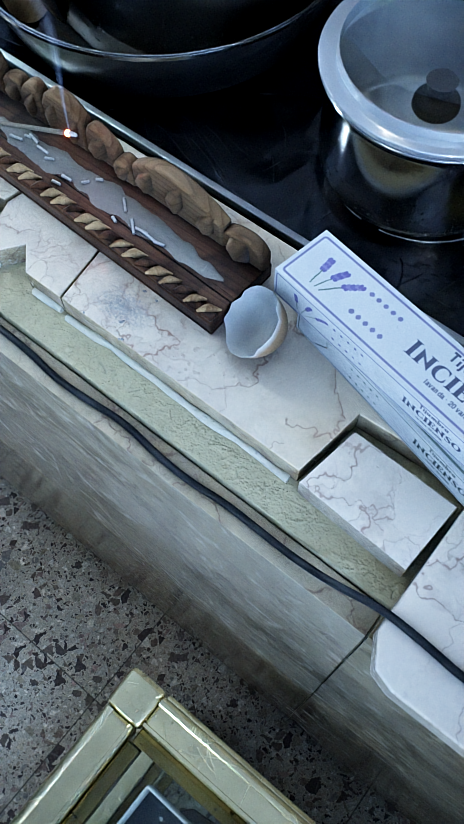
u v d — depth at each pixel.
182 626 1.179
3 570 1.275
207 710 1.178
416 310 0.437
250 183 0.562
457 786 0.604
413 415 0.430
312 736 1.116
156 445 0.485
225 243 0.494
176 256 0.496
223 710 1.178
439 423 0.412
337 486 0.444
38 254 0.517
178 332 0.489
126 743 0.526
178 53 0.537
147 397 0.492
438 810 0.795
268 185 0.561
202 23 0.558
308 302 0.444
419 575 0.421
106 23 0.574
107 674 1.203
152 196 0.514
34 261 0.515
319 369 0.476
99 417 0.493
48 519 1.310
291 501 0.461
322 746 1.130
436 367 0.421
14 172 0.523
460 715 0.391
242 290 0.485
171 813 0.753
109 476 0.599
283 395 0.469
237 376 0.475
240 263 0.494
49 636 1.229
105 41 0.590
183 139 0.581
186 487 0.473
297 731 1.164
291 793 1.129
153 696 0.528
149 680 0.534
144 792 0.740
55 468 0.777
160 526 0.616
